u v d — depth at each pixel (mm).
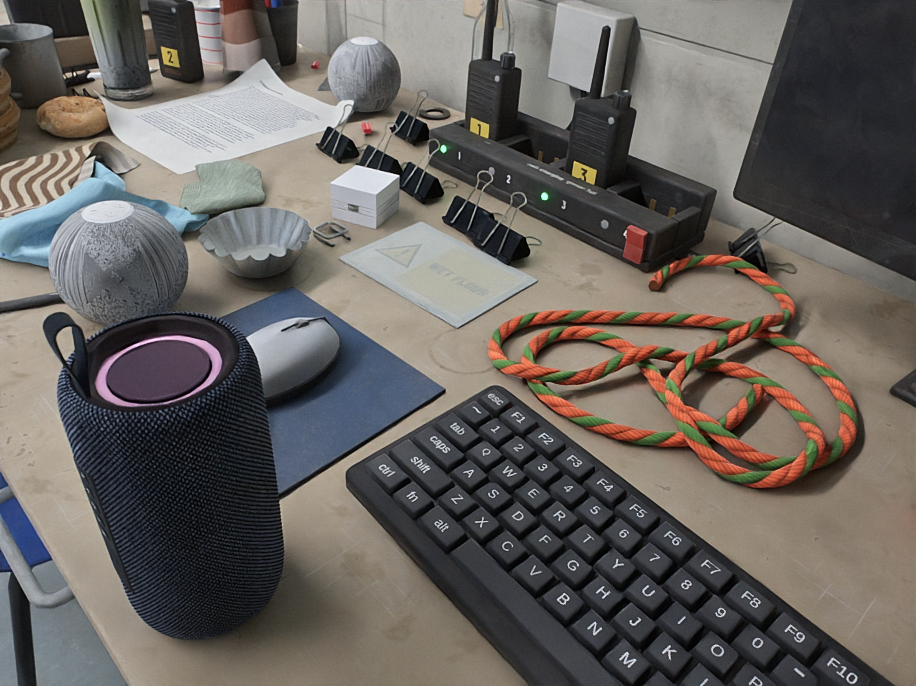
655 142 846
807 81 556
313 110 997
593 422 510
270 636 378
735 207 804
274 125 945
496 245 701
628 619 374
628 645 363
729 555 437
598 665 354
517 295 654
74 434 288
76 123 861
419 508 426
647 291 673
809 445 487
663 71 804
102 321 560
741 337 593
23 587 498
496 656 376
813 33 541
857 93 530
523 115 859
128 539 319
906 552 447
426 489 442
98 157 773
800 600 415
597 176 749
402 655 374
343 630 383
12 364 537
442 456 459
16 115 841
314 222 741
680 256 722
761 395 548
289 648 373
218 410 294
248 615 373
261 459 332
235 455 310
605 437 513
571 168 769
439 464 458
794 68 560
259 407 323
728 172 794
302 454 478
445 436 479
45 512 432
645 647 368
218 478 310
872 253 560
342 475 470
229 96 1020
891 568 437
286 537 428
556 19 839
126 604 387
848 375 588
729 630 370
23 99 931
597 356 588
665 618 375
